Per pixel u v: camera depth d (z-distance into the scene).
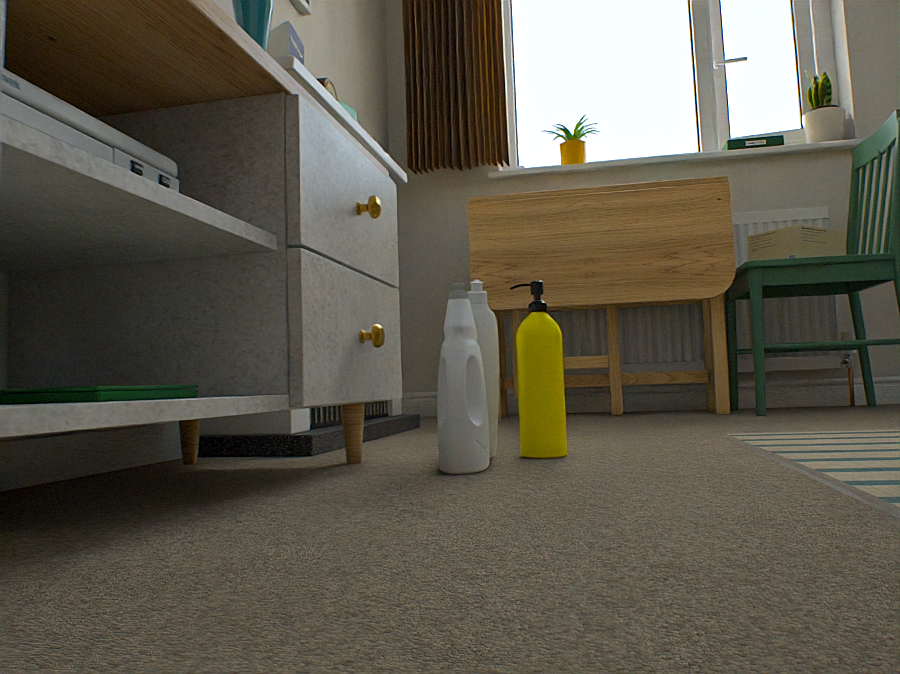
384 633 0.355
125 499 0.834
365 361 1.034
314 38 2.158
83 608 0.409
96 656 0.332
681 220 2.191
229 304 0.838
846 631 0.332
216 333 0.839
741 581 0.421
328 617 0.382
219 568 0.496
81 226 0.674
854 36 2.559
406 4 2.830
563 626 0.356
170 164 0.736
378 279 1.124
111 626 0.376
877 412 2.007
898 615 0.349
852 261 2.025
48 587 0.456
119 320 0.868
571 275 2.251
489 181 2.811
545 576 0.449
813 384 2.504
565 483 0.854
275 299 0.826
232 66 0.770
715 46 2.859
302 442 1.304
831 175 2.547
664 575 0.441
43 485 0.986
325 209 0.907
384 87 2.887
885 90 2.525
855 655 0.303
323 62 2.224
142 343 0.859
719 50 2.852
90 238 0.727
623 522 0.610
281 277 0.826
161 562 0.517
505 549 0.527
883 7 2.544
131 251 0.801
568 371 2.605
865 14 2.555
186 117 0.866
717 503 0.682
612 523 0.607
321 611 0.393
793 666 0.295
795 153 2.580
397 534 0.593
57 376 0.882
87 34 0.687
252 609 0.400
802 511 0.625
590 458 1.114
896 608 0.360
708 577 0.433
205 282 0.846
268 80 0.809
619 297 2.215
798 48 2.745
